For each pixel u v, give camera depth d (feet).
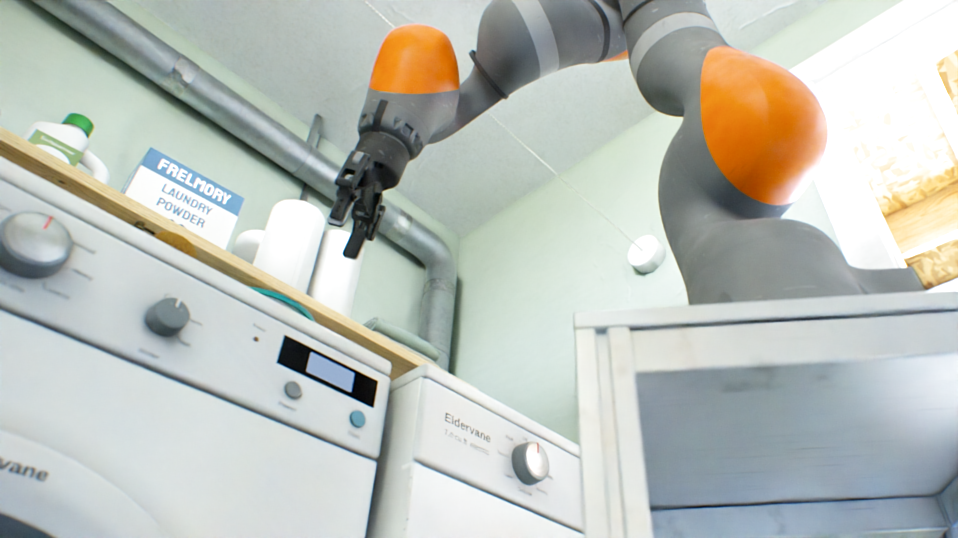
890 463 2.243
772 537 2.391
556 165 7.796
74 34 5.552
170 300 2.105
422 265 7.810
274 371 2.365
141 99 5.791
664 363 1.553
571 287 6.728
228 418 2.174
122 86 5.698
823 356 1.540
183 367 2.115
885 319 1.593
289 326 2.524
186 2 6.204
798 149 2.510
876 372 1.572
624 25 3.314
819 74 5.874
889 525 2.389
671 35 3.051
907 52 5.707
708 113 2.641
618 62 6.802
